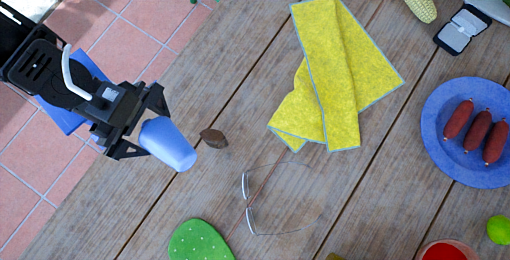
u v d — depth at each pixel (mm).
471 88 695
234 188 660
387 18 750
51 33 373
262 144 681
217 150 678
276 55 727
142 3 1602
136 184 661
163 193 660
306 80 709
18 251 1337
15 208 1376
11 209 1375
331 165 671
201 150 678
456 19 715
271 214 649
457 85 695
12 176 1407
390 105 702
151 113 696
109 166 669
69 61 345
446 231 642
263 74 717
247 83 712
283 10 753
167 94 705
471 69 721
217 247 623
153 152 449
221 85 711
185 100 702
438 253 605
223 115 695
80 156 1427
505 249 635
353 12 753
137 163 671
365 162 673
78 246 633
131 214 648
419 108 700
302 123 677
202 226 632
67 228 641
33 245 634
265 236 639
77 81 351
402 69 721
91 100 320
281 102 702
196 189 659
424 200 656
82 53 847
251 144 681
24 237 1349
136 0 1606
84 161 1423
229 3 757
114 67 1525
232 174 666
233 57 726
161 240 637
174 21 1580
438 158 658
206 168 669
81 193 657
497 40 738
